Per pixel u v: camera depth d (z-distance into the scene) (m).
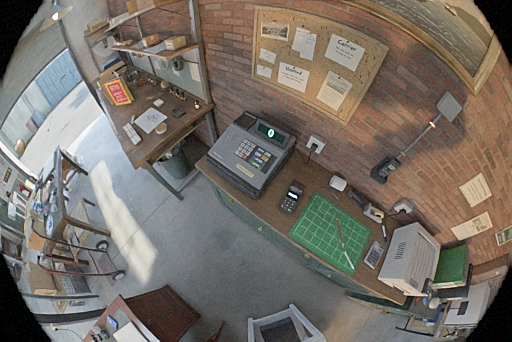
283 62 0.608
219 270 1.313
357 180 0.827
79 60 1.173
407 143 0.476
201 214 1.598
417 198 0.567
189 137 2.135
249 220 1.245
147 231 1.417
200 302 1.109
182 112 1.105
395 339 0.648
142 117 1.092
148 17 0.807
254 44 0.609
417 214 0.610
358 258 0.653
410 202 0.617
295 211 0.789
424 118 0.358
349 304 1.114
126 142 0.949
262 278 1.301
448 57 0.150
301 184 0.817
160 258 1.290
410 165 0.514
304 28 0.435
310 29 0.425
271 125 0.726
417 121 0.389
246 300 1.170
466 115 0.196
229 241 1.478
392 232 0.724
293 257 1.324
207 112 1.242
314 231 0.734
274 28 0.498
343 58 0.437
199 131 1.921
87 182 1.582
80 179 1.581
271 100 0.843
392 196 0.696
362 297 0.934
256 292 1.221
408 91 0.353
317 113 0.716
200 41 0.741
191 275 1.250
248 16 0.516
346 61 0.438
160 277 1.180
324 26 0.386
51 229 0.494
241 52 0.707
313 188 0.864
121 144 0.936
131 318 0.440
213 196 1.717
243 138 0.794
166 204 1.611
